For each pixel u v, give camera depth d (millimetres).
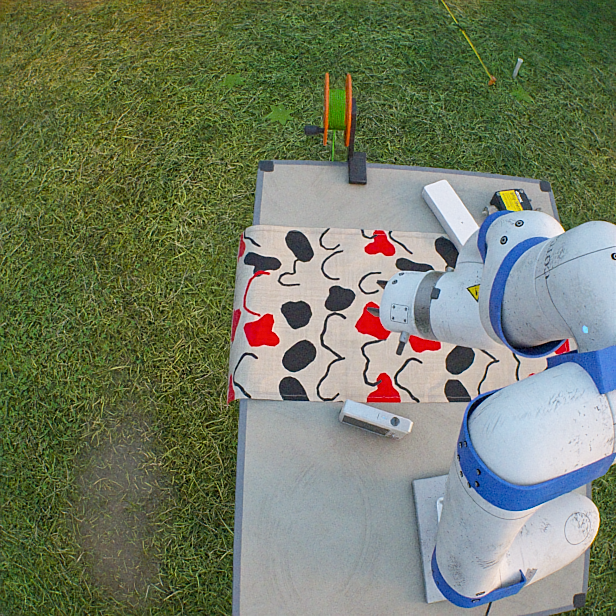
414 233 855
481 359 778
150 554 1313
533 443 276
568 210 1713
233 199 1714
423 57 1999
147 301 1587
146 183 1747
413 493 707
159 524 1347
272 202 874
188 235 1671
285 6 2130
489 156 1810
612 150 1860
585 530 410
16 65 2037
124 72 1954
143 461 1410
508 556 404
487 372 771
